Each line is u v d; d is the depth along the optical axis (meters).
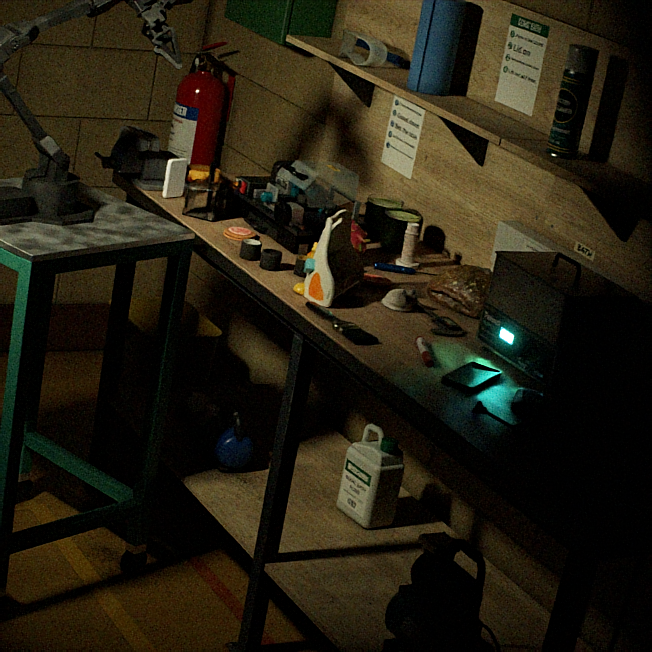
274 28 4.428
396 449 3.838
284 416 3.515
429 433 3.050
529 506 2.719
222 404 4.090
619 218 3.372
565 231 3.578
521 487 2.738
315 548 3.736
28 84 4.903
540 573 3.701
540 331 3.176
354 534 3.840
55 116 4.988
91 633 3.672
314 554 3.709
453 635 3.099
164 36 3.577
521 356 3.203
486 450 2.852
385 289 3.626
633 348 3.388
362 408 4.356
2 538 3.553
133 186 4.090
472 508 3.929
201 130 4.906
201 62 4.885
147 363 4.569
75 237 3.498
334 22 4.451
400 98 4.135
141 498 3.882
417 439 4.131
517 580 3.776
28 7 4.808
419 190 4.070
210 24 5.113
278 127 4.729
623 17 3.424
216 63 4.828
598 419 3.094
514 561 3.786
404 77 3.983
